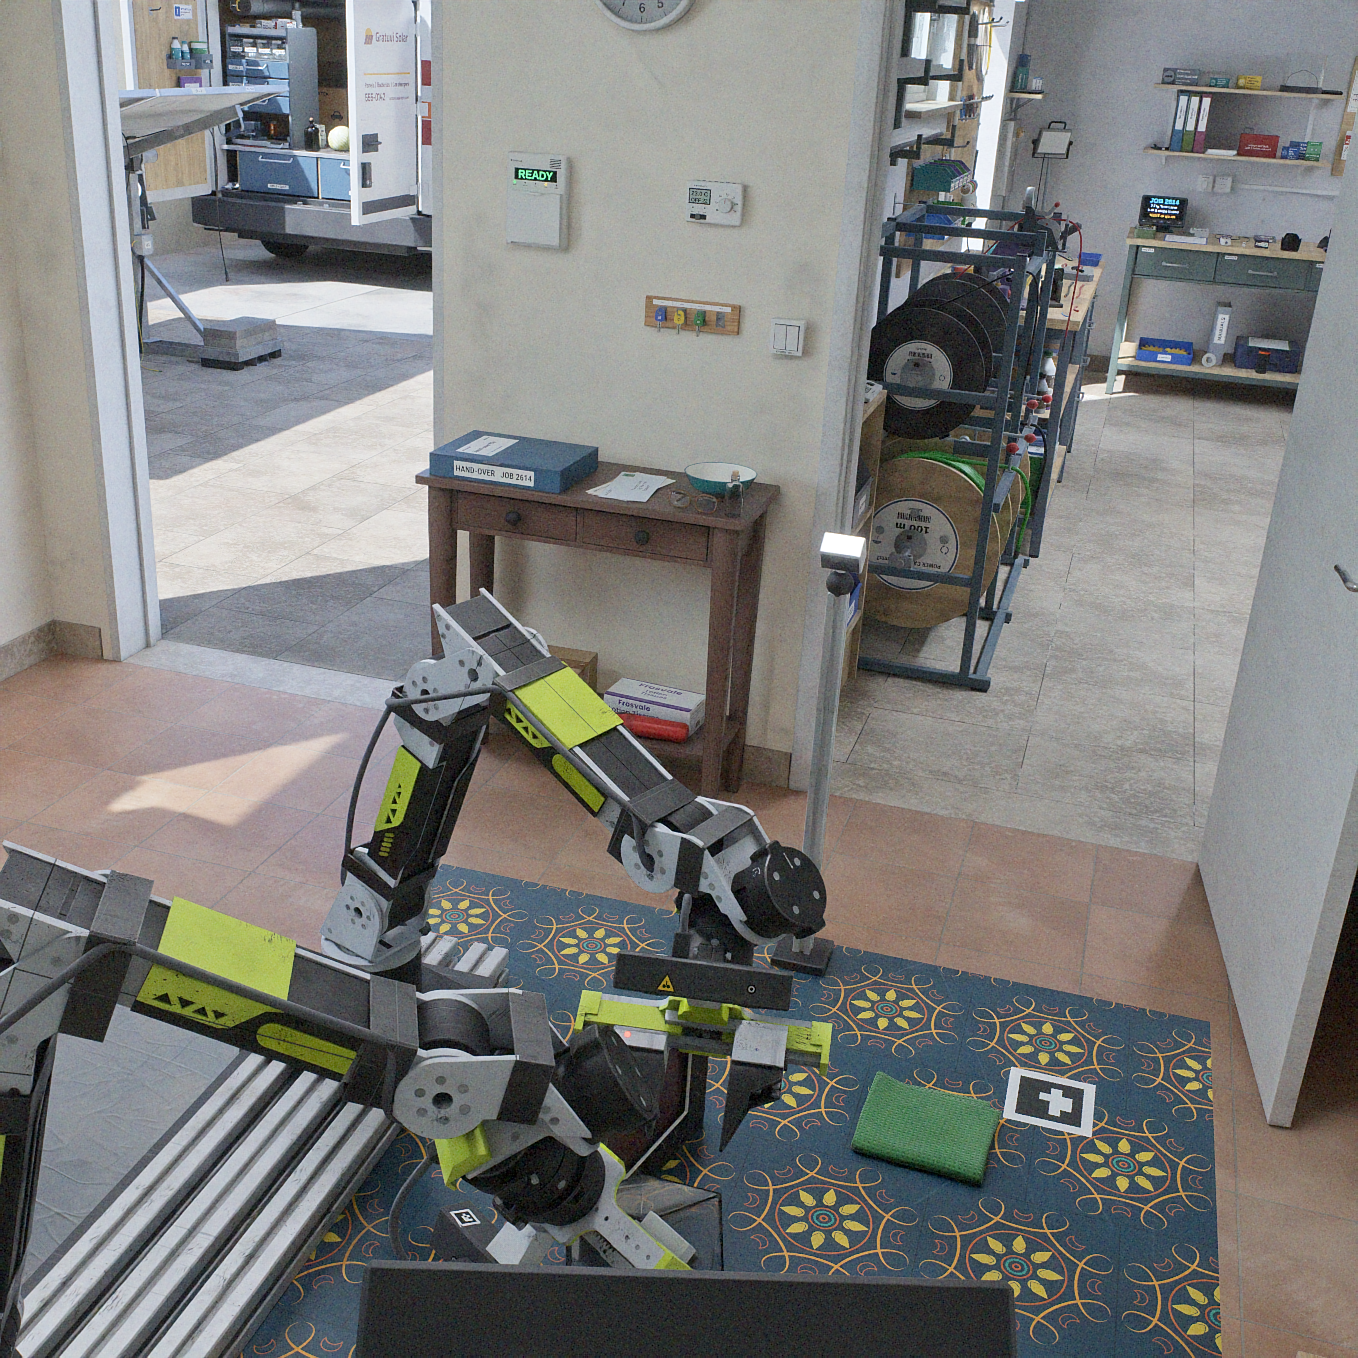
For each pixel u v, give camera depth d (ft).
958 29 20.135
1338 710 8.822
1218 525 21.122
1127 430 26.111
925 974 5.598
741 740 12.748
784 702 12.847
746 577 12.194
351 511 19.575
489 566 12.919
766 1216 4.412
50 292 13.555
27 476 14.160
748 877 3.746
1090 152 29.385
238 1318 3.819
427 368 27.623
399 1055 2.822
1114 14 28.435
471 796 12.637
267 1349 3.881
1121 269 29.962
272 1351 3.876
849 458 12.088
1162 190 29.247
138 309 27.428
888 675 15.536
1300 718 9.631
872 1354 0.949
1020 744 14.161
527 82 11.646
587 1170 3.135
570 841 12.036
